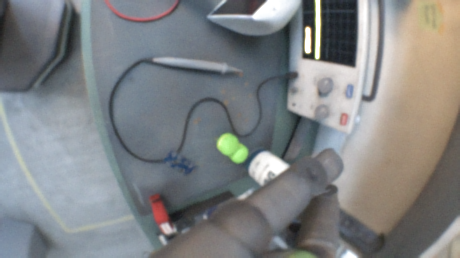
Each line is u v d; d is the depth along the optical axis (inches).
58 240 28.40
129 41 6.61
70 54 22.54
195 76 9.15
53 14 12.78
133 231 44.33
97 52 5.94
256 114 12.79
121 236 42.20
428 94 9.23
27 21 10.17
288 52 12.53
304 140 18.91
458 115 6.20
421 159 10.44
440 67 7.47
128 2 5.83
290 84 13.07
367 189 16.51
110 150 7.85
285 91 13.89
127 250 45.23
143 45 7.05
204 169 11.89
